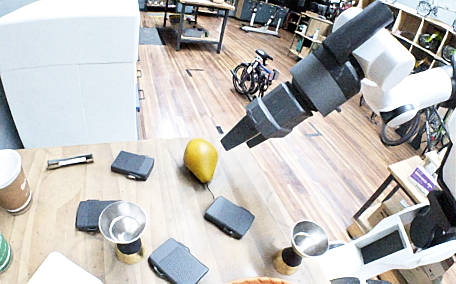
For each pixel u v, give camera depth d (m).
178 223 0.338
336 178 1.915
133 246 0.261
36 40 0.338
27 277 0.201
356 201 1.731
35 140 0.468
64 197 0.315
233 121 2.268
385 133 2.958
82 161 0.374
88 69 0.429
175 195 0.379
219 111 2.360
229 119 2.281
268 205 0.404
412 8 4.046
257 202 0.405
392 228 0.551
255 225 0.365
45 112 0.440
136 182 0.380
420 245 0.469
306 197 1.666
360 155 2.310
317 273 0.310
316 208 1.596
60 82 0.417
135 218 0.263
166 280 0.264
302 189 1.725
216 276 0.284
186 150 0.403
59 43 0.366
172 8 6.823
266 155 1.962
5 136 0.433
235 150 0.507
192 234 0.329
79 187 0.338
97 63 0.430
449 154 0.398
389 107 0.425
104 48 0.415
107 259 0.263
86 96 0.465
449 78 0.402
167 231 0.323
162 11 6.548
